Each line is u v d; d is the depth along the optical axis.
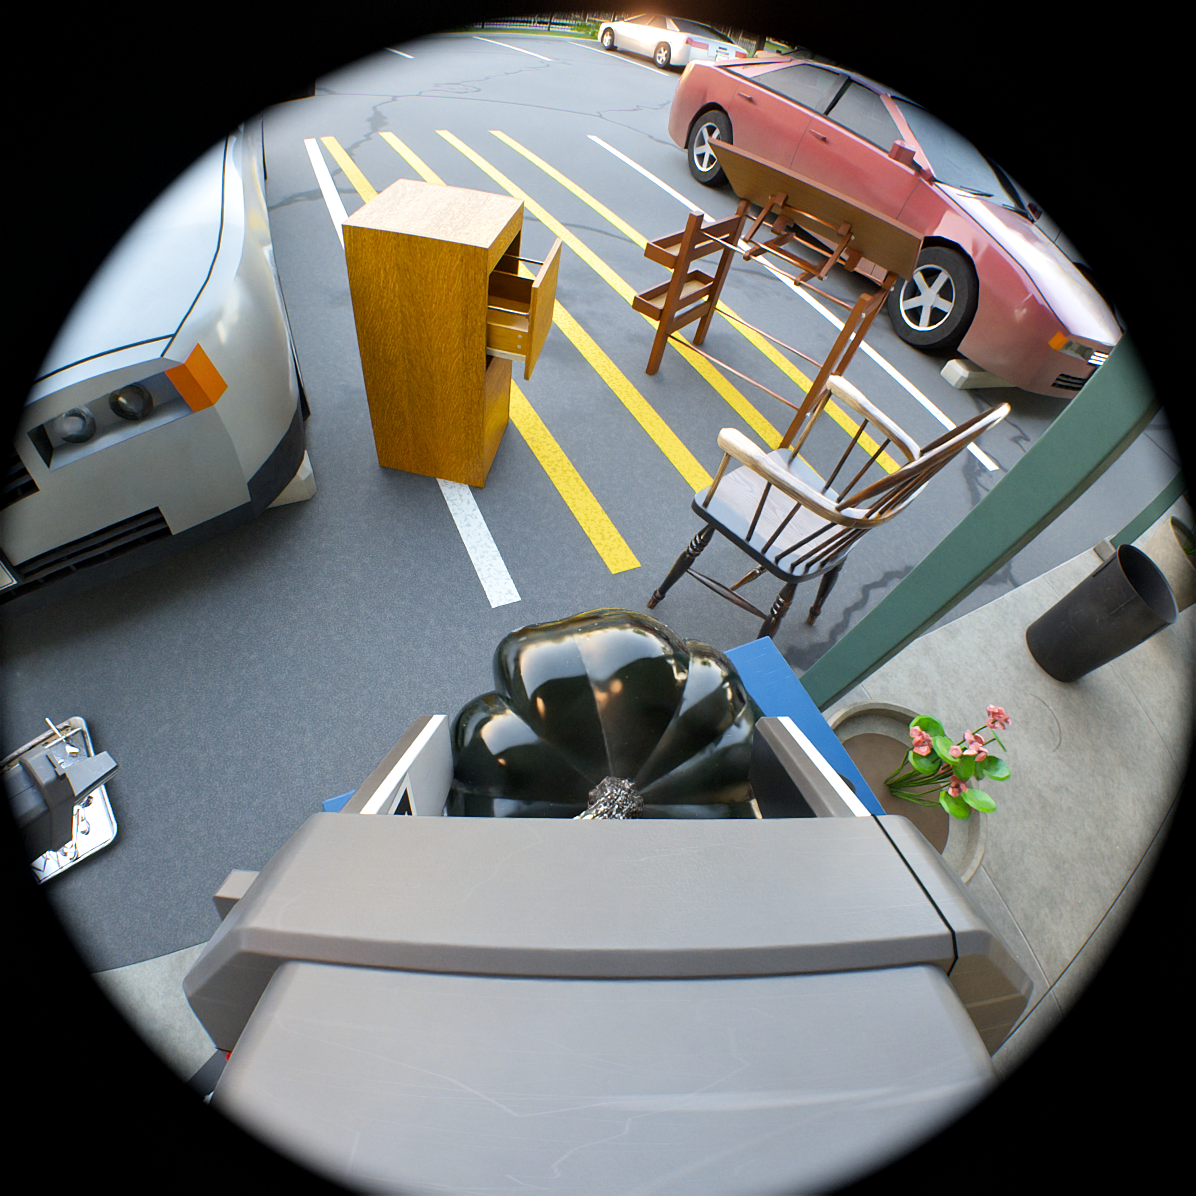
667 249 2.271
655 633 0.154
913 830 0.074
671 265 2.153
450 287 1.380
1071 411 0.633
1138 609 1.600
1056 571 2.396
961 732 1.774
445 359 1.566
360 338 1.534
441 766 0.136
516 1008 0.052
